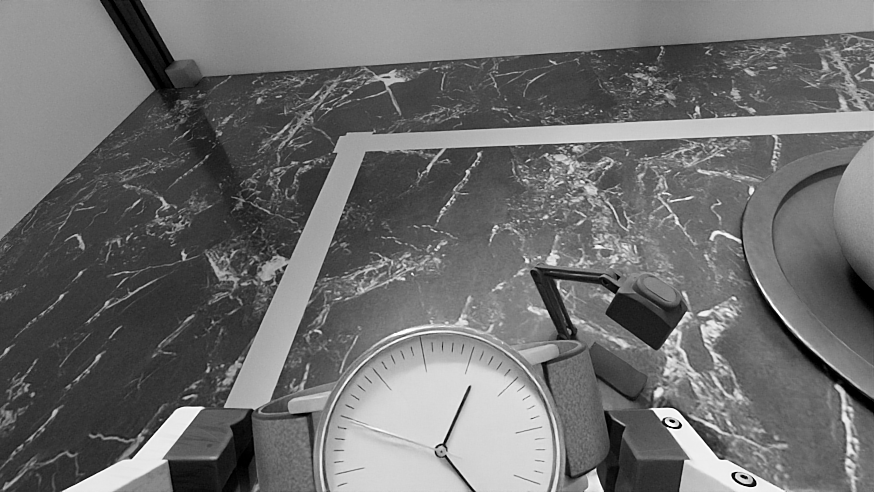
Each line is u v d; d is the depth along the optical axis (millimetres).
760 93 606
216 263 514
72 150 689
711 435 330
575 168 549
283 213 559
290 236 529
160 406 401
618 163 545
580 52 744
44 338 470
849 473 304
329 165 616
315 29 769
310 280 479
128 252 545
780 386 347
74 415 405
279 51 805
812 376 349
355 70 800
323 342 425
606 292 424
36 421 406
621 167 540
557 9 704
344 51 792
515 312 421
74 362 445
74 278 526
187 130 728
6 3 601
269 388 399
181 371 422
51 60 658
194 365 425
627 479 84
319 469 71
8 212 602
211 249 531
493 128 627
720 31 701
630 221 480
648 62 696
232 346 434
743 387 350
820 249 426
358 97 733
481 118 648
